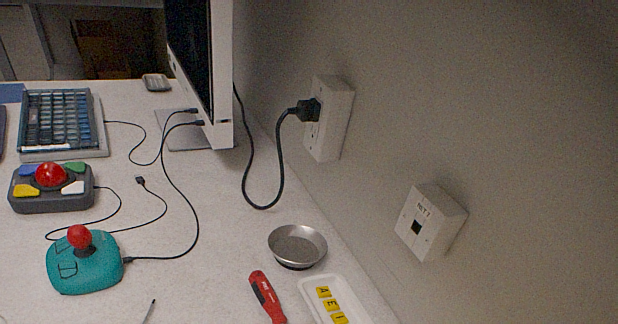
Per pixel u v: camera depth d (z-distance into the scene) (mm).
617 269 307
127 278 605
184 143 883
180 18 796
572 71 307
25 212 673
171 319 562
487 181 403
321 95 600
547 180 344
